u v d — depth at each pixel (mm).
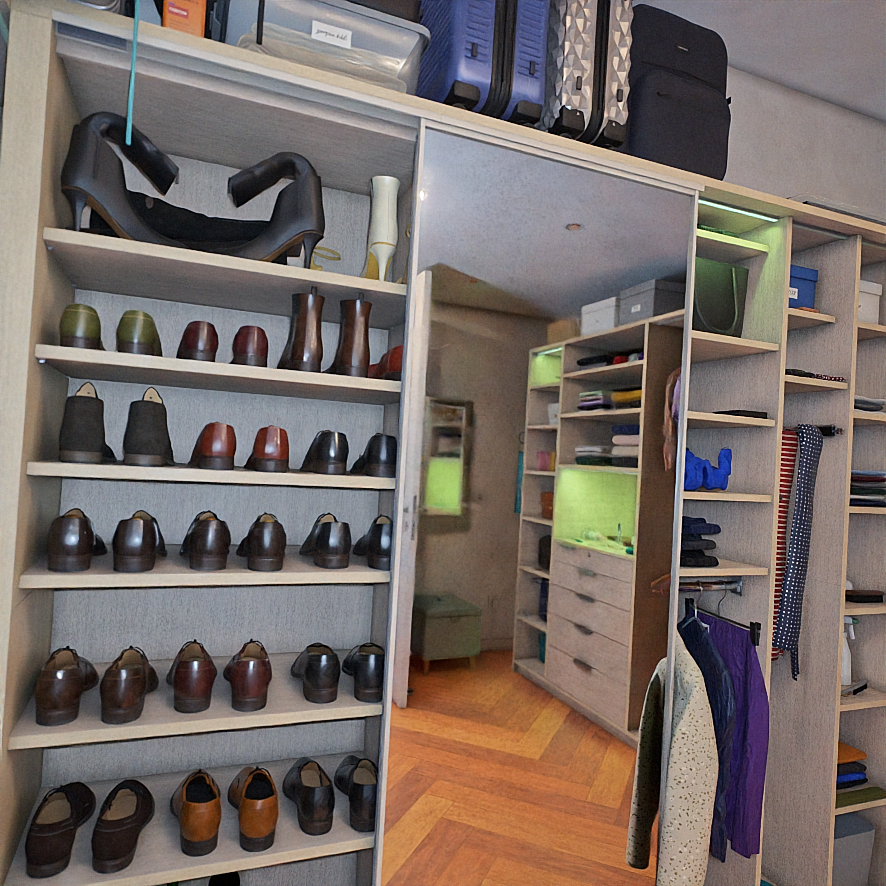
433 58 1565
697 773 1571
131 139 1256
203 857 1307
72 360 1200
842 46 2178
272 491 1728
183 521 1647
